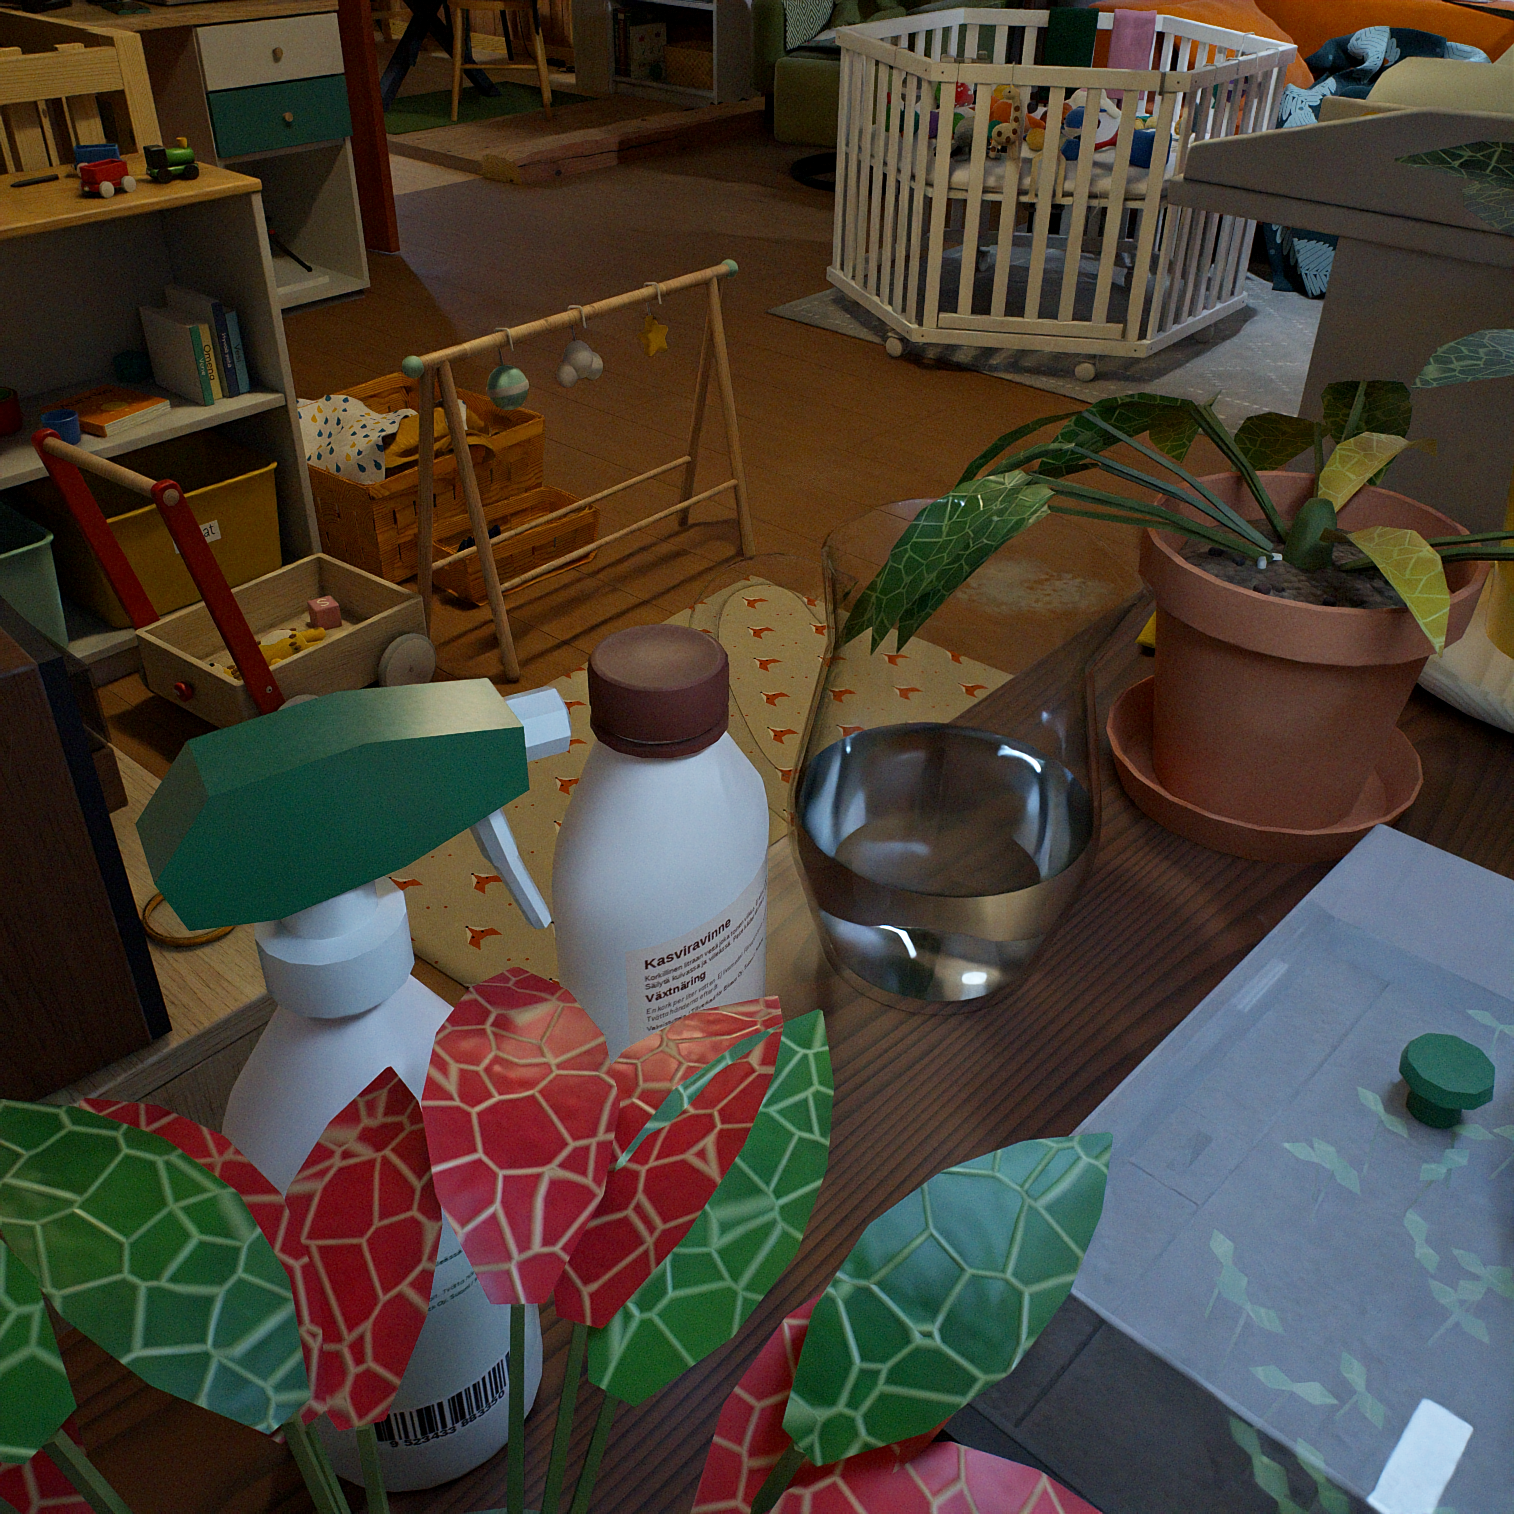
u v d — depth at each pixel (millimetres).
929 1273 239
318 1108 332
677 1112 273
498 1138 264
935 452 3117
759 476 2997
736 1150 258
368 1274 249
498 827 332
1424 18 4274
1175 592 605
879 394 3409
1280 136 1247
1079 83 3105
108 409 2189
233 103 3478
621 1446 413
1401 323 1256
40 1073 819
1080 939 597
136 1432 414
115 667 2283
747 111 5903
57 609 2180
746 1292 253
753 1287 253
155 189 2073
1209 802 657
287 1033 335
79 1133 247
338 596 2350
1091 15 3842
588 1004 421
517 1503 247
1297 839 626
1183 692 638
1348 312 1282
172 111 3557
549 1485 247
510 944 1778
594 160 5329
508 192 5030
